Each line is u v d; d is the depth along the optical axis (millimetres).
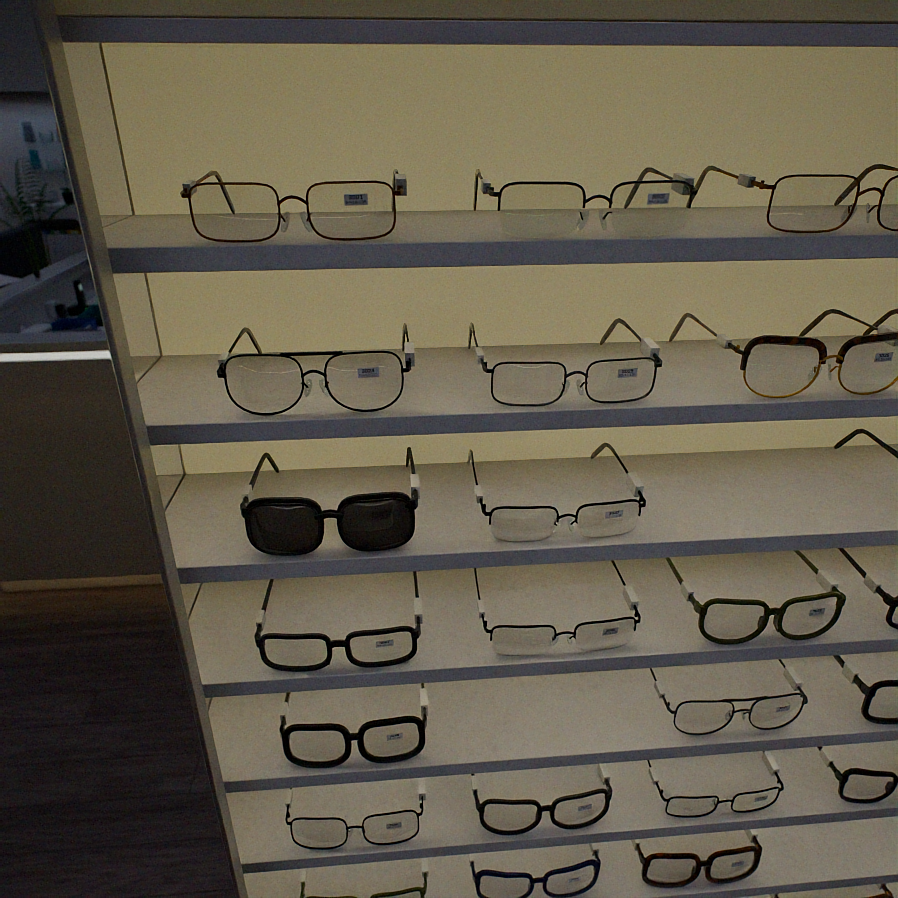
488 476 670
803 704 686
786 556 757
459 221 530
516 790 771
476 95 553
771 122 582
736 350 517
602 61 551
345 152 563
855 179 461
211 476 671
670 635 644
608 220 533
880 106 584
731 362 602
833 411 527
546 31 395
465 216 555
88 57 519
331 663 612
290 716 712
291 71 535
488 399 525
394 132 560
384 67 539
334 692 742
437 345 642
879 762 804
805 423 714
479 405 515
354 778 657
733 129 582
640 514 571
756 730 695
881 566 740
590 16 394
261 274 600
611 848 837
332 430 497
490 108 559
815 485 652
